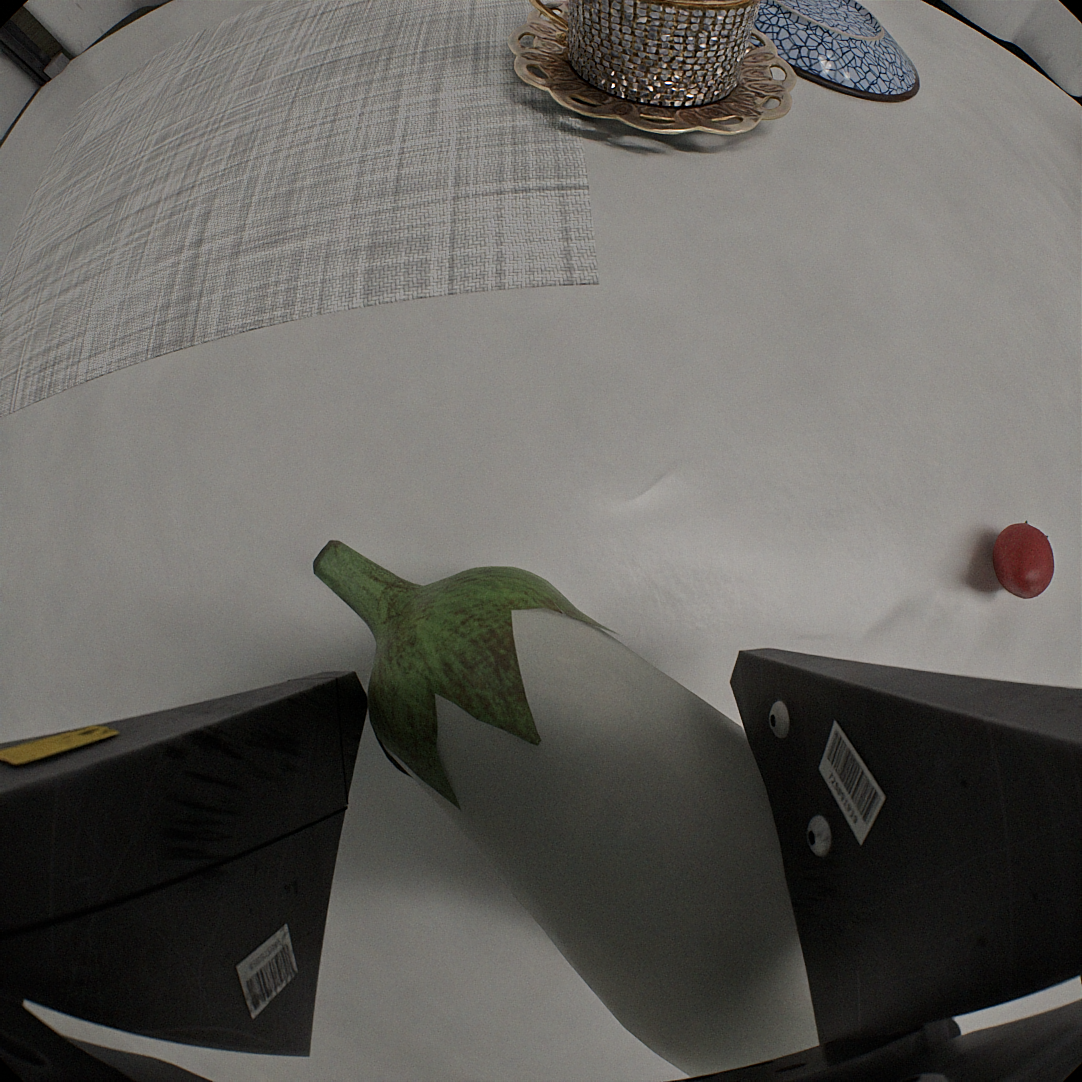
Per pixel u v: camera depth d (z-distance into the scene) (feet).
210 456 0.457
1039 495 0.413
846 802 0.169
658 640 0.430
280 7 0.497
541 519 0.439
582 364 0.443
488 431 0.444
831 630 0.422
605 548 0.435
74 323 0.477
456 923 0.426
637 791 0.250
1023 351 0.420
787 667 0.238
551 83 0.416
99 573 0.461
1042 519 0.412
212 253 0.466
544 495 0.439
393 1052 0.420
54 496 0.470
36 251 0.497
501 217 0.449
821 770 0.194
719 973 0.198
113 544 0.461
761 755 0.269
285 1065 0.424
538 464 0.441
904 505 0.423
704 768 0.262
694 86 0.401
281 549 0.449
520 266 0.445
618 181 0.449
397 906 0.430
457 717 0.271
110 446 0.467
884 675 0.180
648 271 0.444
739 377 0.436
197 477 0.457
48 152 0.526
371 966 0.427
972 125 0.433
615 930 0.227
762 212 0.441
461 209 0.451
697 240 0.443
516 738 0.265
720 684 0.426
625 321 0.442
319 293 0.455
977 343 0.424
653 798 0.248
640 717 0.278
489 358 0.447
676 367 0.439
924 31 0.444
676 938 0.213
